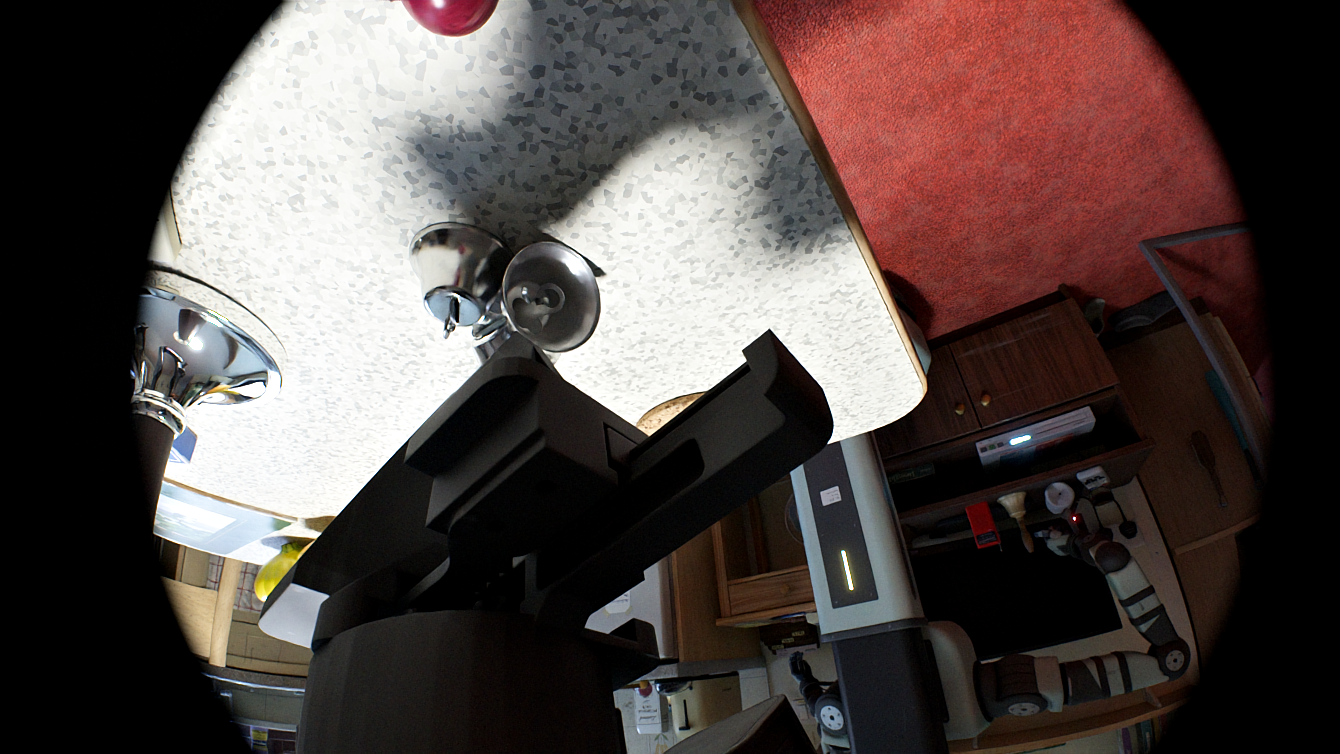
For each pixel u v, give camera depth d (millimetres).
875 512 1014
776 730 128
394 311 200
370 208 156
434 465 85
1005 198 1120
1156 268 1232
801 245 194
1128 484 1461
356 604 79
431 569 96
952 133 962
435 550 99
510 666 72
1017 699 864
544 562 89
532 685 72
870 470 1060
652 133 147
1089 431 1315
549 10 114
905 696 868
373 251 172
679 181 163
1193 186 1094
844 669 964
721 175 163
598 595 87
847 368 279
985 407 1401
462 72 124
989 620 1341
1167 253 1328
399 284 188
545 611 81
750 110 144
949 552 1455
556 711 72
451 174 150
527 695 71
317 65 114
